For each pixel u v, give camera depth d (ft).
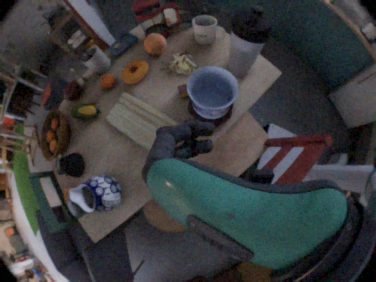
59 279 3.299
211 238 0.179
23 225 4.513
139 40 1.495
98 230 1.203
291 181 0.855
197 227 0.194
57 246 1.578
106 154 1.308
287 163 2.377
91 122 1.393
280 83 3.591
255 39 0.704
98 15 3.736
